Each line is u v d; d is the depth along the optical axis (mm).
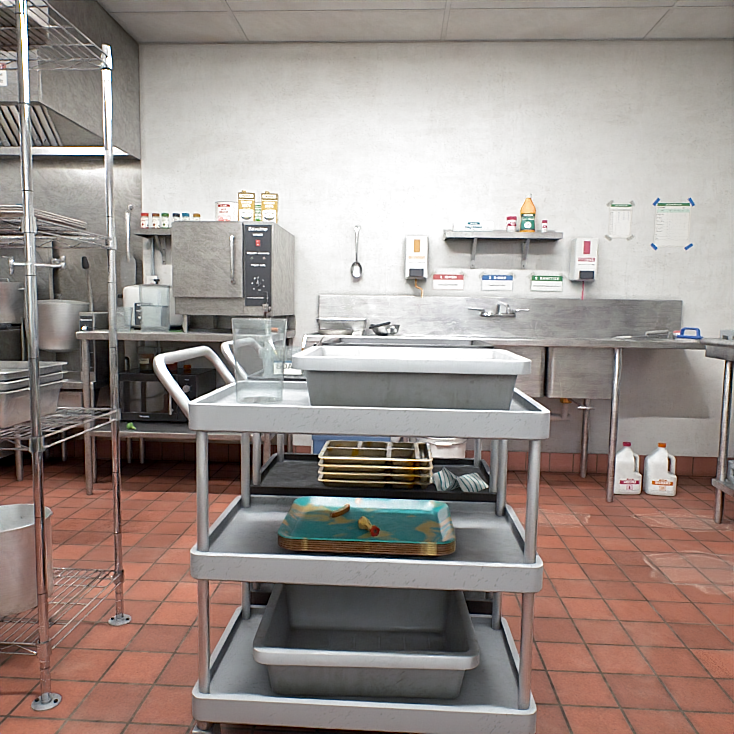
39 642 1602
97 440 4193
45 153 3903
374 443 2127
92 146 3899
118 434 1992
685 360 3929
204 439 1314
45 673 1610
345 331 3425
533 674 1791
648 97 3788
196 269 3270
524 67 3812
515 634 2010
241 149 3956
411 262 3852
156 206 4022
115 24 3602
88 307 3699
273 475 2039
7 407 1652
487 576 1289
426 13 3462
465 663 1344
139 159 3978
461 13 3456
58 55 3016
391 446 2073
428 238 3944
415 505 1638
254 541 1464
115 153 3879
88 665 1800
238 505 1690
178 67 3928
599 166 3844
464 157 3884
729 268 3859
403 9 3418
